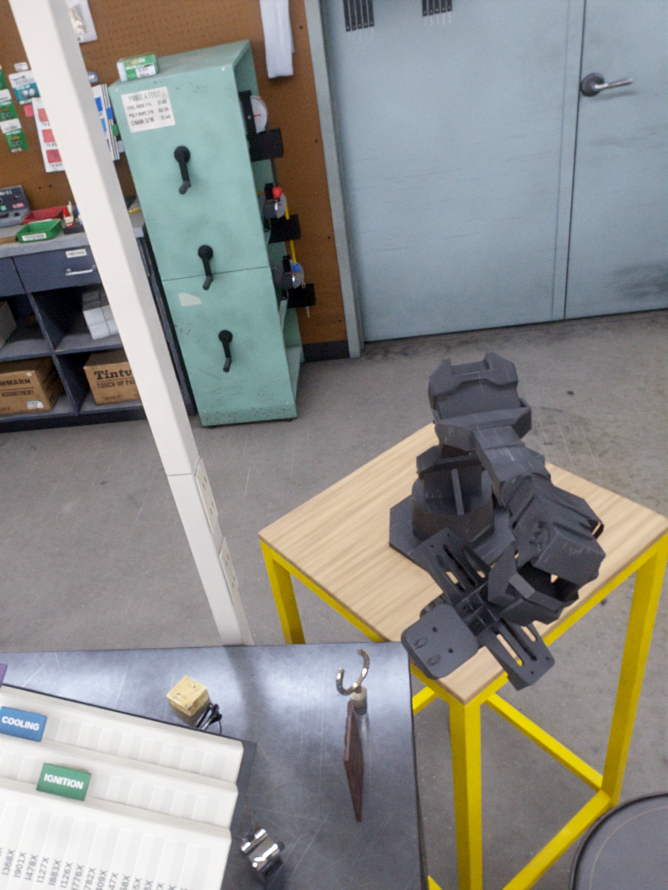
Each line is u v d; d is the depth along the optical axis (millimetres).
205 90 2452
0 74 2966
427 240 3303
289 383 3113
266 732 901
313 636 2271
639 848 955
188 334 3025
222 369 3109
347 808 807
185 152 2574
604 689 1948
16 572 2777
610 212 3139
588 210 3144
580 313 3430
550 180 3088
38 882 578
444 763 1870
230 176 2614
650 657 1997
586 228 3191
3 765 612
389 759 843
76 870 581
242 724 916
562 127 2960
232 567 975
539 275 3342
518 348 3359
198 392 3194
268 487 2897
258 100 2549
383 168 3136
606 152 2998
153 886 584
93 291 3354
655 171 3020
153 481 3075
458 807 1159
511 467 692
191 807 620
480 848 1234
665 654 1996
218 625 1002
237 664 991
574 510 617
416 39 2832
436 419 832
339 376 3460
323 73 2828
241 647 1013
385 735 868
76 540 2861
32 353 3281
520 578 577
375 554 1206
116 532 2854
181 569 2620
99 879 582
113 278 704
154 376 767
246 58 2805
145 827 589
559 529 568
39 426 3579
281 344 3003
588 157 3017
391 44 2852
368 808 803
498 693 1997
